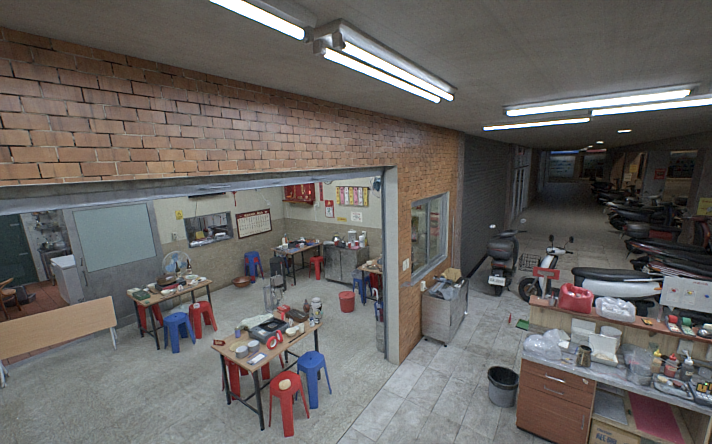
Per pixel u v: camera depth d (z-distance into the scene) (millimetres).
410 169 3434
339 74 1546
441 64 1441
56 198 1188
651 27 1100
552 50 1303
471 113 3019
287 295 5814
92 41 1056
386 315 3724
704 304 2282
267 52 1214
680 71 1714
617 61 1489
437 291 4085
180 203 5414
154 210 5035
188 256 5621
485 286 5913
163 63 1298
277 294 4962
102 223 4493
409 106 2516
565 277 6217
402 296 3587
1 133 948
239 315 5095
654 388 2132
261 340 3013
